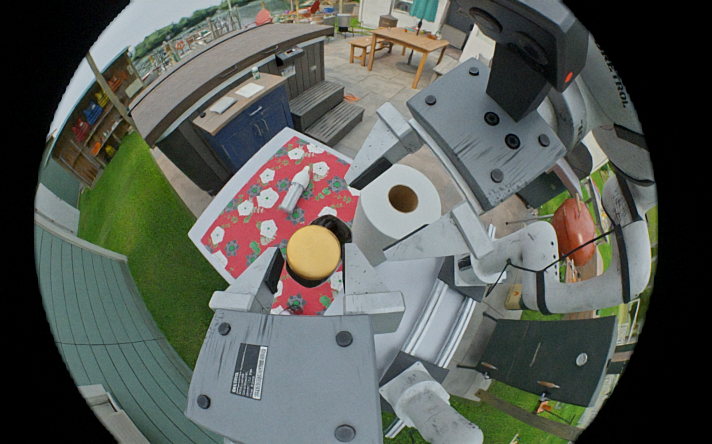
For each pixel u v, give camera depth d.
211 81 0.762
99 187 1.450
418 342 0.394
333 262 0.099
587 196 2.147
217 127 0.798
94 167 1.328
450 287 0.472
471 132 0.067
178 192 1.498
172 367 0.791
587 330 0.253
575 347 0.278
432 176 1.682
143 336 0.755
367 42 2.070
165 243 1.303
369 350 0.056
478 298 0.427
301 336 0.061
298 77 1.414
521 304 1.074
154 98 0.721
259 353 0.054
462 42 3.697
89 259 0.532
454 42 3.898
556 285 0.152
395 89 2.195
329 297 0.452
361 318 0.066
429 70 2.637
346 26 2.793
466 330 1.223
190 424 0.435
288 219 0.513
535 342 0.590
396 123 0.099
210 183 1.366
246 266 0.463
